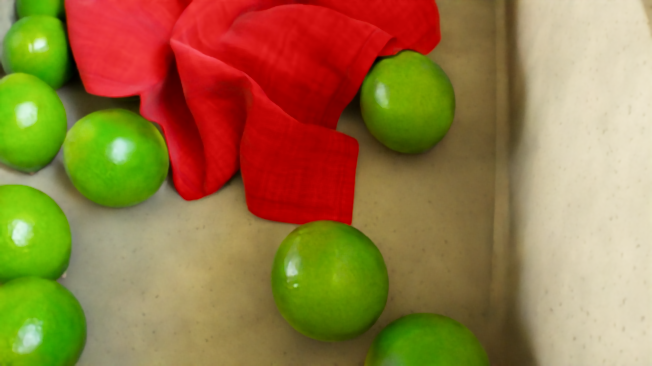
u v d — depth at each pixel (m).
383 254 0.231
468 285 0.223
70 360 0.176
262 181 0.230
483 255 0.230
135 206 0.242
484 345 0.208
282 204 0.238
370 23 0.243
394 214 0.241
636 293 0.111
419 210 0.242
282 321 0.214
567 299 0.152
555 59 0.204
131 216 0.239
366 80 0.232
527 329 0.181
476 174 0.253
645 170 0.118
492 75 0.289
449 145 0.262
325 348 0.208
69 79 0.275
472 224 0.239
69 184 0.248
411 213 0.242
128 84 0.225
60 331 0.171
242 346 0.208
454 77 0.287
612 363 0.114
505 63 0.289
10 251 0.181
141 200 0.224
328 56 0.240
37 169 0.243
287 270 0.176
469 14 0.316
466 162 0.257
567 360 0.141
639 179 0.121
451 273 0.226
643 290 0.108
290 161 0.231
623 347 0.111
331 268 0.172
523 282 0.197
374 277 0.179
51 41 0.244
